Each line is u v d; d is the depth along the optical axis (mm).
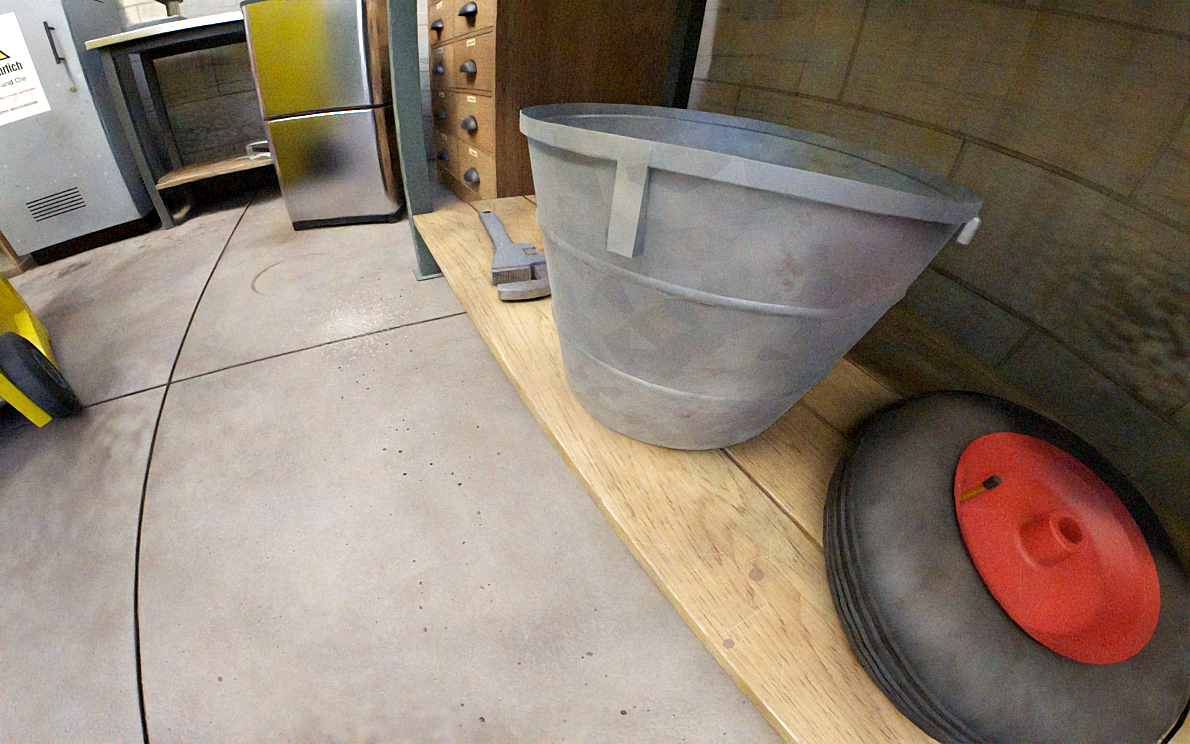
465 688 290
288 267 893
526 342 459
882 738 153
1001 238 474
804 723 169
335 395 579
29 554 264
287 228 1095
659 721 275
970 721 118
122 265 890
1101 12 212
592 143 167
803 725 168
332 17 658
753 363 241
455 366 654
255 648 279
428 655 312
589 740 258
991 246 493
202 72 1044
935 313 612
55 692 162
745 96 767
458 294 545
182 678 229
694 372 256
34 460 370
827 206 149
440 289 840
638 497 312
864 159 311
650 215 181
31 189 711
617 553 426
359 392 589
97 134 754
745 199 156
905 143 543
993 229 480
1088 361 405
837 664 201
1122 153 282
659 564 267
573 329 299
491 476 497
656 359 258
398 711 261
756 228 165
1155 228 280
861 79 549
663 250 193
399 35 501
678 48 725
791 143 352
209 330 676
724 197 159
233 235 1055
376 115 881
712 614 236
